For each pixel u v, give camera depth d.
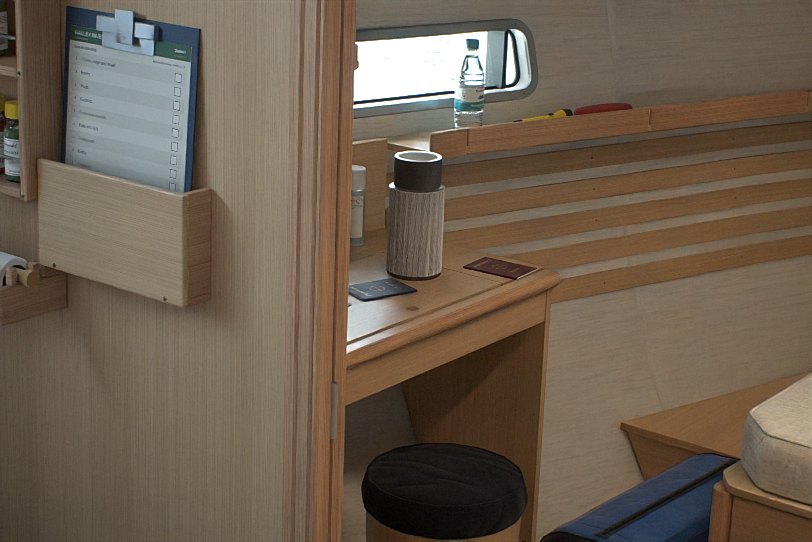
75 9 2.109
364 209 3.564
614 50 4.073
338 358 2.035
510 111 3.917
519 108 3.931
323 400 1.999
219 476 2.134
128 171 2.090
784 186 4.444
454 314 3.172
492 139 3.691
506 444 3.609
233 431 2.100
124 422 2.224
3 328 2.339
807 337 4.517
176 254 2.023
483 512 3.112
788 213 4.464
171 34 2.015
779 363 4.455
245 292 2.036
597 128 3.857
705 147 4.274
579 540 3.344
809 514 3.018
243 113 1.976
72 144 2.145
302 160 1.919
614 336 4.138
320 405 1.997
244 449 2.095
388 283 3.314
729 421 4.132
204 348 2.101
